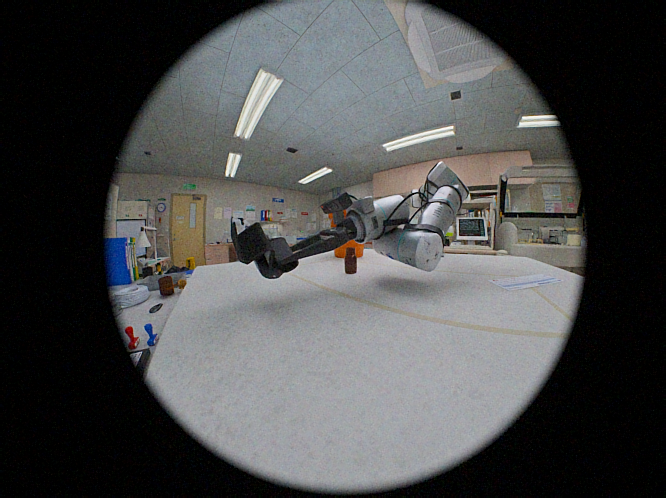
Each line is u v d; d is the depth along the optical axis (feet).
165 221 6.123
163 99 1.577
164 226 6.080
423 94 3.402
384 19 1.247
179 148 4.198
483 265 1.598
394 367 0.394
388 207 1.246
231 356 0.375
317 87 3.456
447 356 0.386
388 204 1.264
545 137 2.406
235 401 0.214
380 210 1.203
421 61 2.079
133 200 3.787
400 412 0.227
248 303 0.836
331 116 5.016
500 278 1.012
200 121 3.360
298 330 0.624
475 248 3.649
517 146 4.006
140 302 0.843
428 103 3.758
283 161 8.708
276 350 0.468
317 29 1.527
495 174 5.483
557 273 0.675
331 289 1.199
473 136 4.796
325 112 4.751
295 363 0.416
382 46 1.973
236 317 0.646
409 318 0.702
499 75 1.540
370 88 3.525
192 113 2.800
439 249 1.085
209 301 0.748
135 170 3.537
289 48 1.927
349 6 1.009
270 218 12.734
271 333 0.573
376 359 0.444
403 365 0.396
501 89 1.919
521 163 4.231
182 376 0.204
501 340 0.350
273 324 0.648
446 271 1.539
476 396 0.196
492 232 3.554
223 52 1.402
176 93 1.714
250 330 0.564
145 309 0.786
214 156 6.151
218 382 0.250
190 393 0.170
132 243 1.303
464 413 0.167
